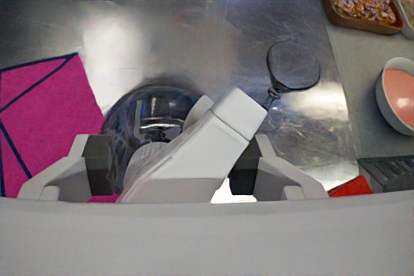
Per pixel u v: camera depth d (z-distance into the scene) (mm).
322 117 505
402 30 689
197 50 518
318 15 580
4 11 506
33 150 427
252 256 69
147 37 515
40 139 434
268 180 115
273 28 553
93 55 494
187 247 71
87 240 70
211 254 70
